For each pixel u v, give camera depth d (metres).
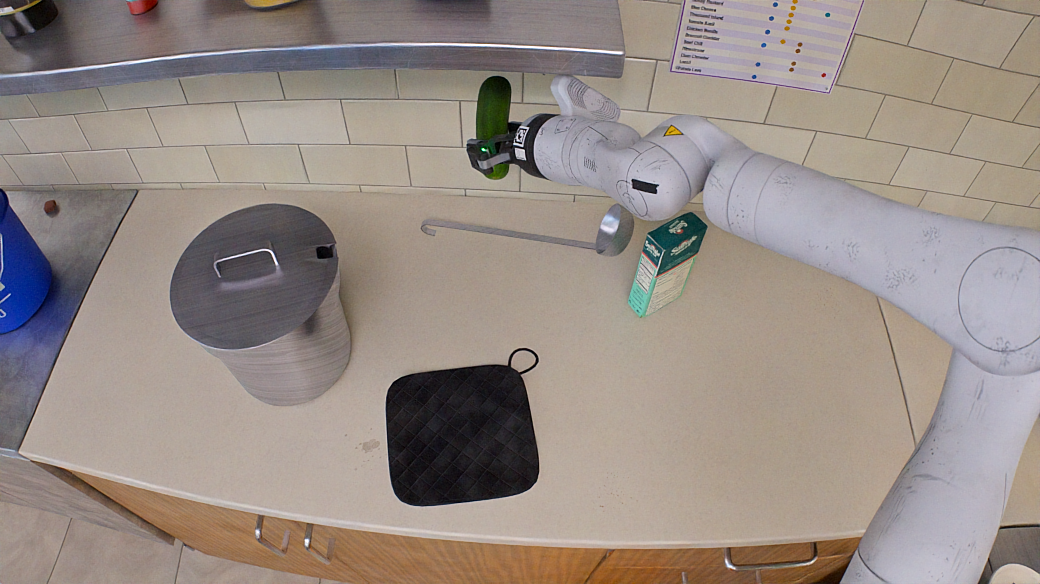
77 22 0.663
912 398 0.900
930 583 0.303
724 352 0.956
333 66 0.605
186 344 0.937
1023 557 0.722
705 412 0.892
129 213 1.116
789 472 0.831
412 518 0.789
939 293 0.308
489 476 0.819
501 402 0.887
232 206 1.127
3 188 1.165
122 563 1.475
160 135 1.042
